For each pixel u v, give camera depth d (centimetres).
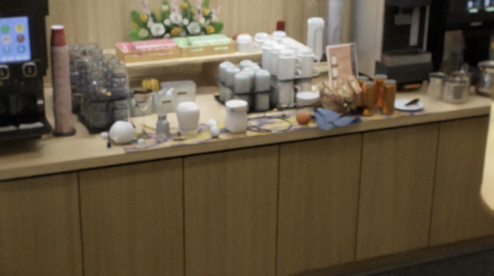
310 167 404.1
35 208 358.7
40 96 370.1
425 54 441.8
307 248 418.5
